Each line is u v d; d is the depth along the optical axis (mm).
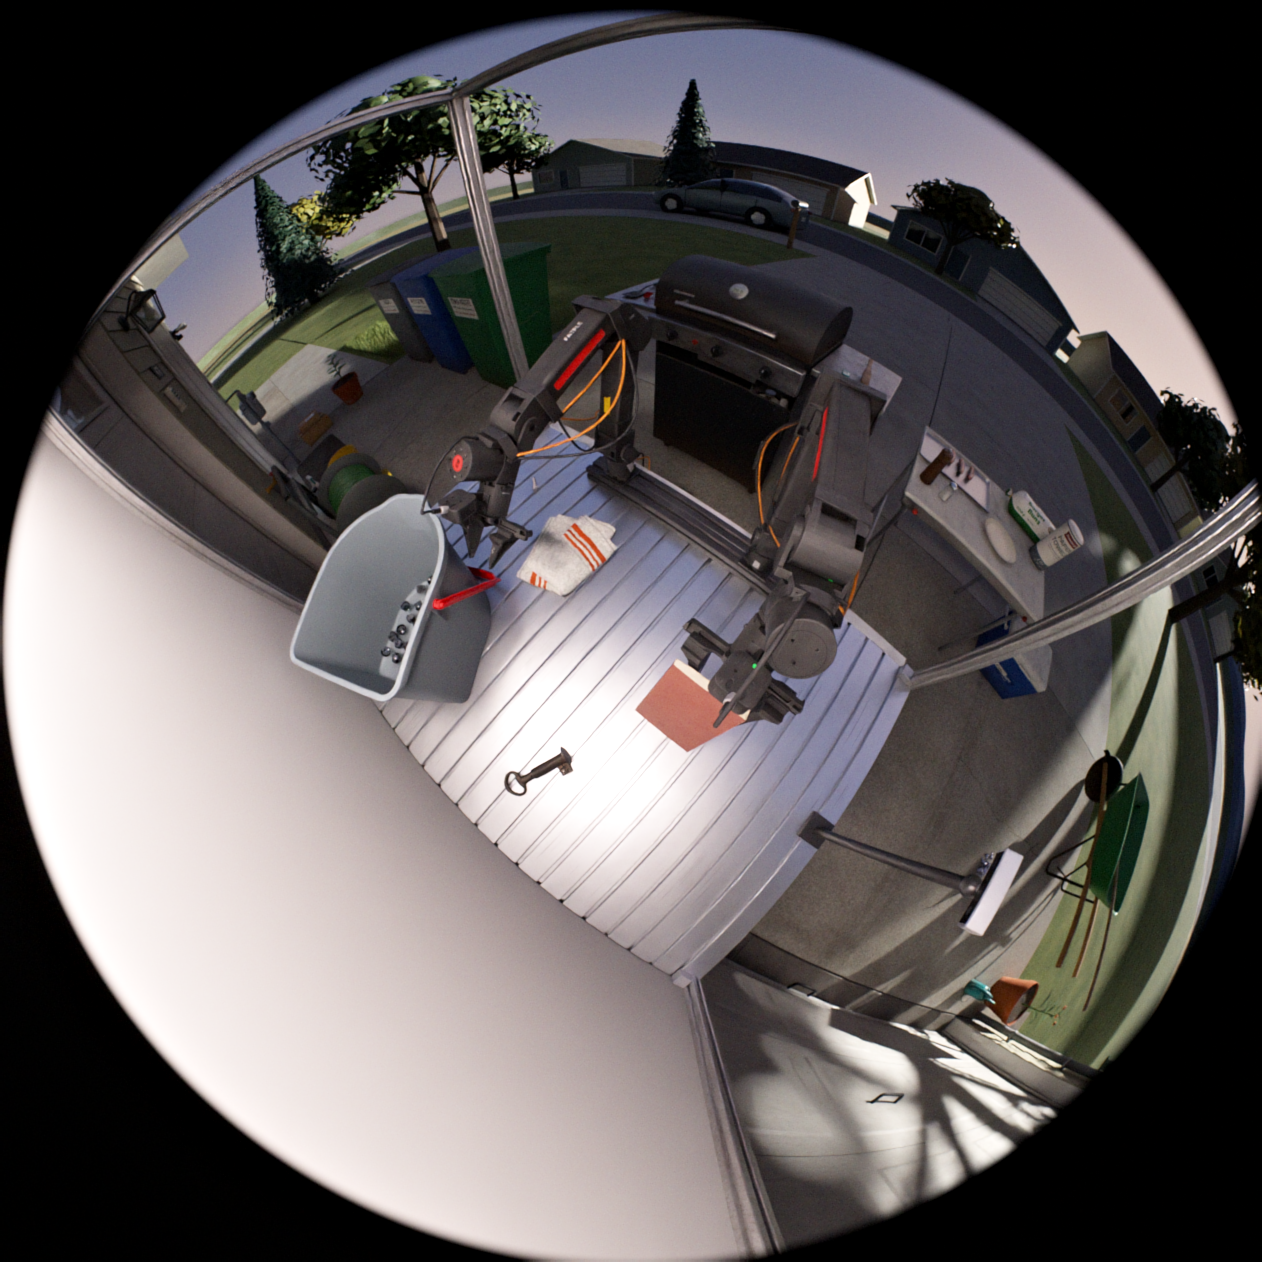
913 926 1073
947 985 891
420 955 242
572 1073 188
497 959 320
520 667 717
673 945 547
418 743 667
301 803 284
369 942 206
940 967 951
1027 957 801
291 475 1979
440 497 1777
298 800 283
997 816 1205
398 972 199
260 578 497
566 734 678
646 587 768
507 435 442
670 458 1828
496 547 553
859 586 1612
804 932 1125
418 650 488
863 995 967
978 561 924
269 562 1021
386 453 1935
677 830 622
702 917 566
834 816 620
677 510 781
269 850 190
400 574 702
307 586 1273
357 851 308
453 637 590
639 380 2069
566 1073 185
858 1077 381
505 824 623
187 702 189
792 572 318
